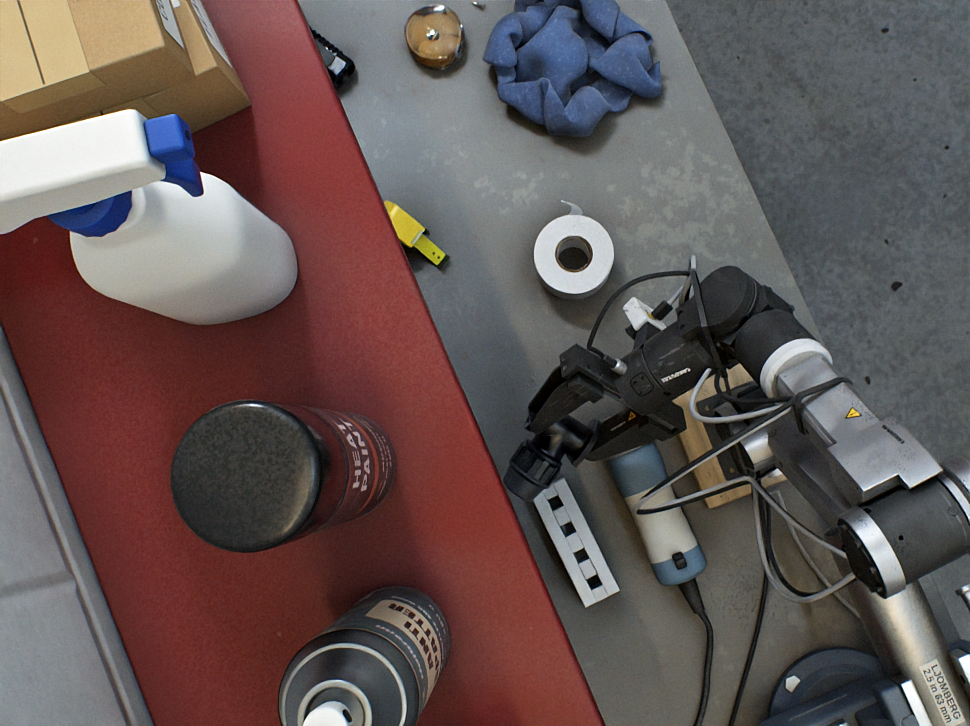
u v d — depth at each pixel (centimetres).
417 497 63.5
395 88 115.6
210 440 43.4
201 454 43.4
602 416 111.8
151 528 63.4
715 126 115.0
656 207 114.1
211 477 43.3
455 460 63.7
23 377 64.4
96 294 64.9
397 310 64.7
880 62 208.4
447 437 63.9
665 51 115.9
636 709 108.7
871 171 206.2
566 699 62.3
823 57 208.6
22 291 64.9
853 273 204.1
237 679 62.5
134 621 62.9
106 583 63.1
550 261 108.5
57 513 62.3
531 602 62.8
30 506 59.6
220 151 65.8
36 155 39.9
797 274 204.2
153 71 56.3
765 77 208.2
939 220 205.1
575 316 112.9
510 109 115.3
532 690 62.3
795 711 103.6
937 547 67.3
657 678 109.0
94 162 39.7
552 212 114.1
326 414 51.5
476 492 63.5
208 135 65.9
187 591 63.0
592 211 114.1
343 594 63.0
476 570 63.1
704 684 108.3
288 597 63.0
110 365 64.4
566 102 112.1
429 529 63.3
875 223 205.1
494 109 115.3
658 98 115.3
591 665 109.2
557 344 112.6
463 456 63.7
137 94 58.3
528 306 113.1
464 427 63.9
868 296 203.7
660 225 113.9
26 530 58.0
